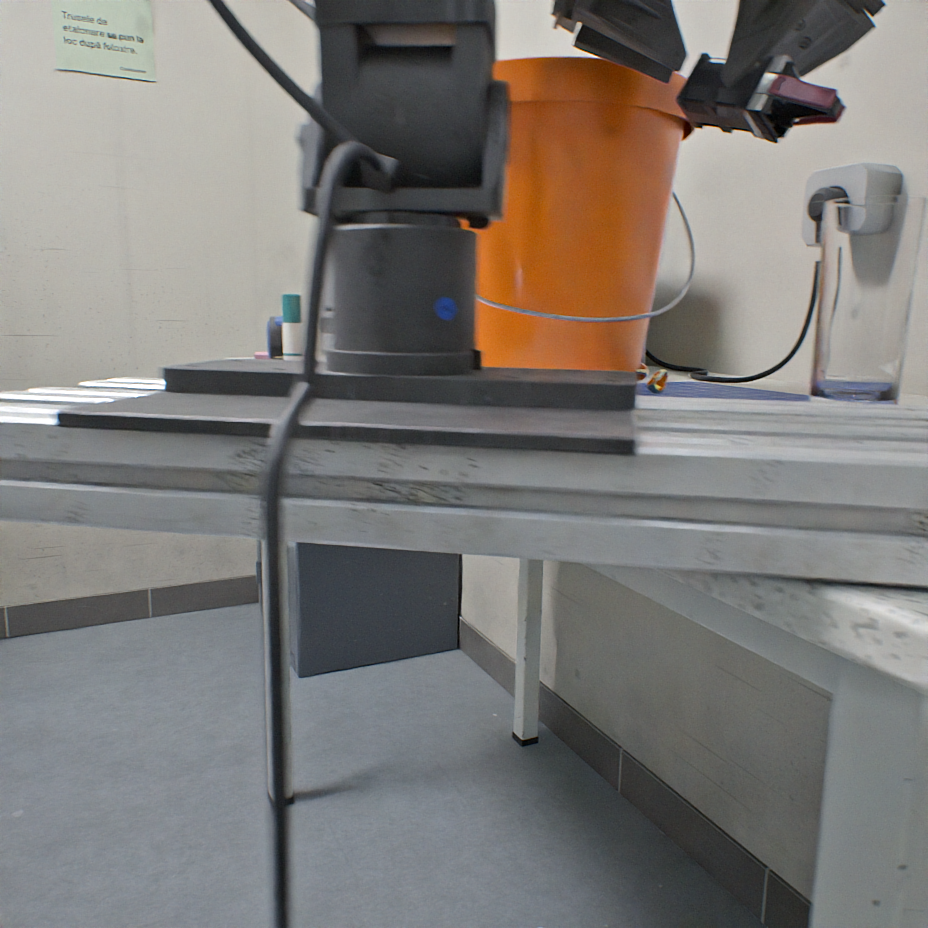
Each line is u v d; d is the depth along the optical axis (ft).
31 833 4.251
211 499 0.950
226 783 4.703
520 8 5.119
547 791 4.676
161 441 0.948
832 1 1.897
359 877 3.953
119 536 6.916
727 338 3.682
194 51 6.510
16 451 0.986
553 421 0.891
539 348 2.345
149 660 6.293
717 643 3.874
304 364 0.786
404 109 1.057
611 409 0.994
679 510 0.874
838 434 1.003
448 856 4.112
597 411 0.986
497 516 0.889
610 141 2.193
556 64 2.100
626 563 0.873
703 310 3.810
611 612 4.649
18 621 6.677
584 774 4.853
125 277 6.581
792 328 3.348
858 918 0.996
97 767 4.849
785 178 3.333
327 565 5.956
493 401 1.022
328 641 6.069
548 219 2.237
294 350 3.514
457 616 6.521
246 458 0.932
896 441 0.993
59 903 3.766
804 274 3.277
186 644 6.595
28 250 6.261
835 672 1.029
